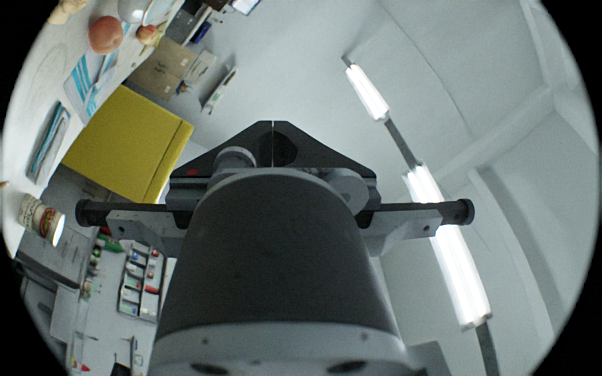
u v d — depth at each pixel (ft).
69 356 3.535
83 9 0.814
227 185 0.237
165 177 6.886
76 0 0.551
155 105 6.241
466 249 4.273
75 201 6.218
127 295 7.178
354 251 0.185
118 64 2.239
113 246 7.626
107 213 0.297
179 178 0.332
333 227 0.195
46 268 4.506
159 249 0.282
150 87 10.433
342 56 11.967
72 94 1.387
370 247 0.296
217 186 0.247
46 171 1.353
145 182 6.595
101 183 5.911
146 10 1.145
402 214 0.326
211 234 0.180
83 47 1.134
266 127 0.521
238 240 0.165
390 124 7.687
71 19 0.762
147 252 9.031
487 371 2.887
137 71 9.719
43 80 0.831
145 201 6.707
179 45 9.331
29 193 1.187
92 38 1.040
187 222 0.313
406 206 0.346
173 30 8.292
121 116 5.810
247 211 0.192
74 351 4.556
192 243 0.185
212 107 12.680
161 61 9.667
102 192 7.205
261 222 0.179
